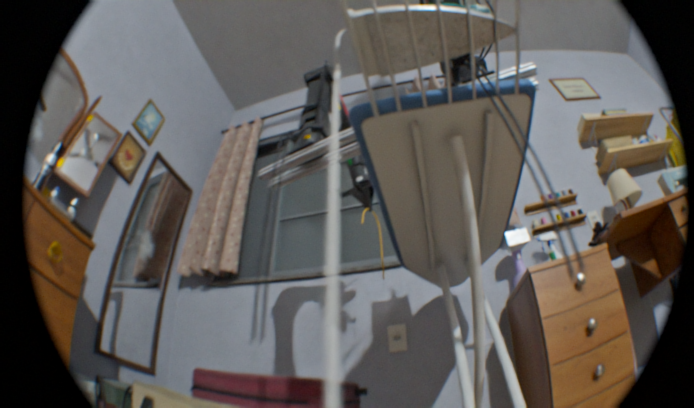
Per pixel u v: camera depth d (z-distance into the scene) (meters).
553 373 0.598
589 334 0.617
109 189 1.194
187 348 1.370
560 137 1.549
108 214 1.168
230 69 2.338
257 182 2.178
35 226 0.465
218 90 2.434
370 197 1.000
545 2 1.741
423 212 0.738
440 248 0.894
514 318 0.993
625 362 0.501
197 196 2.005
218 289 1.561
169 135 1.755
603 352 0.561
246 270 1.738
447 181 0.647
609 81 1.725
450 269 1.027
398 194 0.679
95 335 0.882
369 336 1.224
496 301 1.156
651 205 0.629
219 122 2.419
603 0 1.505
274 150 2.329
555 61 2.018
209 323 1.441
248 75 2.414
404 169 0.614
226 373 0.748
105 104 1.162
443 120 0.513
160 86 1.658
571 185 1.348
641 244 0.755
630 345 0.523
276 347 1.286
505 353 0.499
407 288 1.312
